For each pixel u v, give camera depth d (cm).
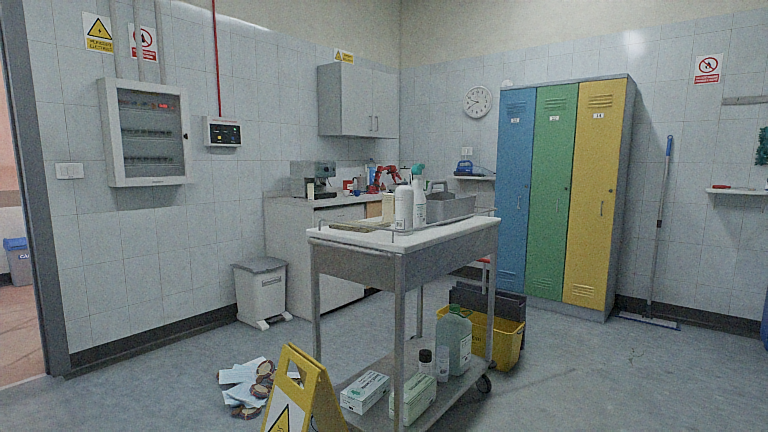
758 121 261.4
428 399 165.3
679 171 290.8
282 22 309.6
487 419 183.8
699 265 290.2
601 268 286.3
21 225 382.1
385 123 376.2
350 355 243.0
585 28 317.6
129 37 228.8
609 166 275.2
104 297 232.6
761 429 178.0
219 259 287.8
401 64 431.6
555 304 311.9
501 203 327.6
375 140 413.0
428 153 423.7
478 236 177.2
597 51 314.2
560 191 297.4
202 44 262.4
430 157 422.7
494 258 195.2
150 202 247.1
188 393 202.9
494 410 190.5
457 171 388.1
